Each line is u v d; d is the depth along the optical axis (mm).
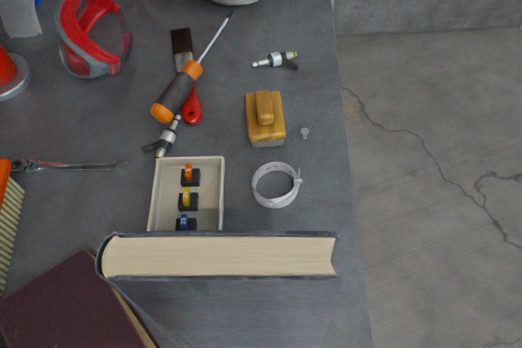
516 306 1403
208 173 615
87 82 708
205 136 651
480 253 1488
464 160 1665
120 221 587
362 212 1572
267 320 395
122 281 306
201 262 311
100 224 586
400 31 1980
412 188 1614
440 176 1635
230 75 708
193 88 680
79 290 514
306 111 668
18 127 667
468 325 1378
